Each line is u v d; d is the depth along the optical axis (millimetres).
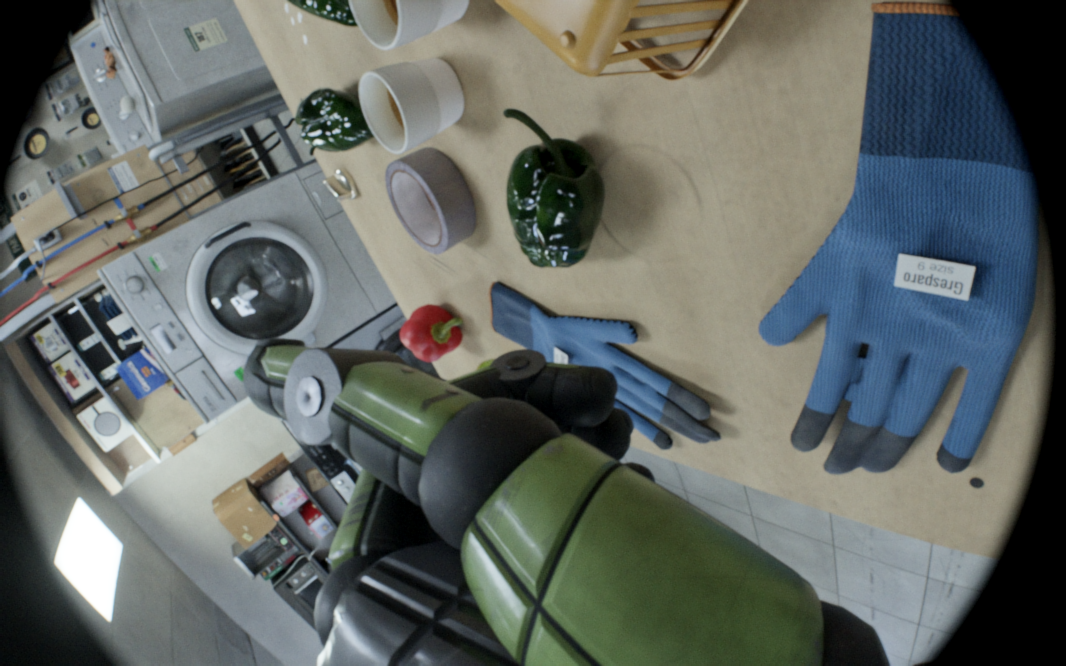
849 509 302
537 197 271
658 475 2181
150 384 1953
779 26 184
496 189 400
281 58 578
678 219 282
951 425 211
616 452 110
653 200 287
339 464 4263
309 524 4491
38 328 3313
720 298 291
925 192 168
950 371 199
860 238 194
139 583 3176
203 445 4231
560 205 270
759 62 199
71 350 3258
